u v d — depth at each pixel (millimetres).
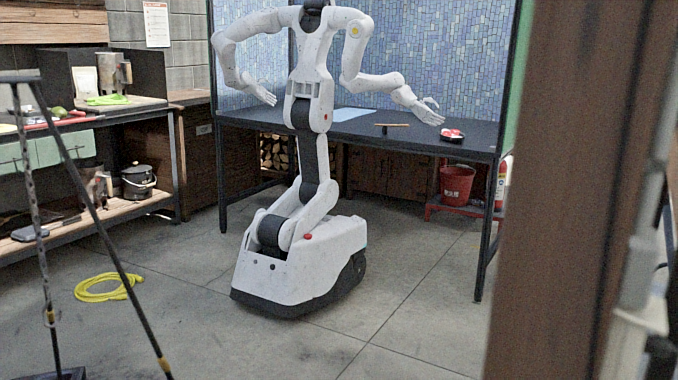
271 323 2458
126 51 3402
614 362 579
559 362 583
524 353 600
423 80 3415
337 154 4105
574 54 497
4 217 2896
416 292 2778
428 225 3704
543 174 539
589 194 523
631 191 504
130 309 2545
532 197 550
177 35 4039
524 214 559
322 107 2463
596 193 519
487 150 2498
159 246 3244
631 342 565
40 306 2554
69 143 2771
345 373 2126
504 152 2461
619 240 521
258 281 2463
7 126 2623
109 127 3650
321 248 2468
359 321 2494
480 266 2647
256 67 3528
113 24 3540
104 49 3420
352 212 3913
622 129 489
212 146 3734
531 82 521
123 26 3610
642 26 460
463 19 3197
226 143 3861
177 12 4001
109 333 2352
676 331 713
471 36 3200
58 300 2610
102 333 2350
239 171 4053
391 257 3182
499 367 620
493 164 2483
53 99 3086
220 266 3005
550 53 507
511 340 604
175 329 2392
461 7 3185
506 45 3118
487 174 3765
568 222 539
